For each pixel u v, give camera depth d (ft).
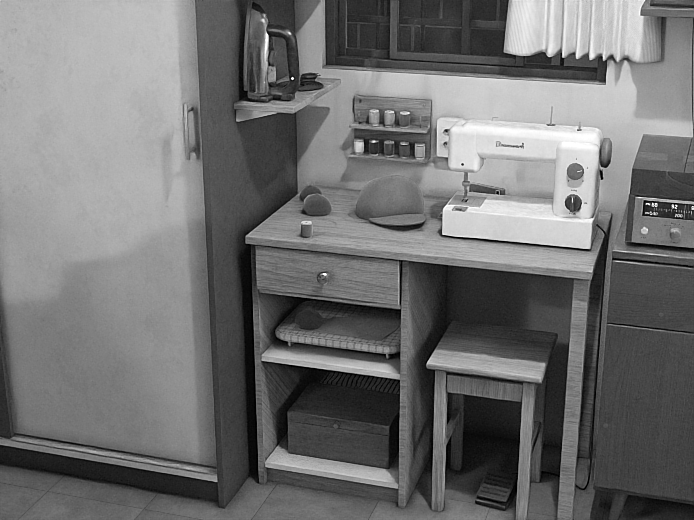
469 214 9.652
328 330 10.394
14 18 9.483
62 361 10.502
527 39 10.008
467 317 11.256
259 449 10.626
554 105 10.314
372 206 10.154
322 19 10.729
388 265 9.550
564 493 9.820
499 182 10.706
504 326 11.168
